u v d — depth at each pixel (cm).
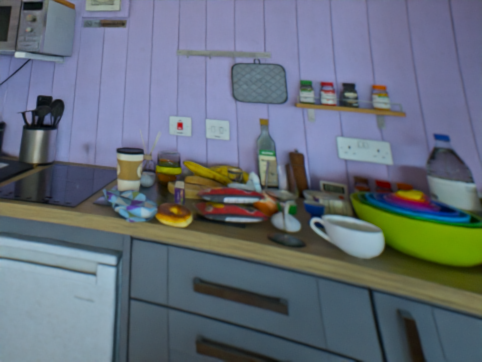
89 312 118.4
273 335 107.2
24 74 205.8
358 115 162.8
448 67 159.3
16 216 127.5
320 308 105.4
